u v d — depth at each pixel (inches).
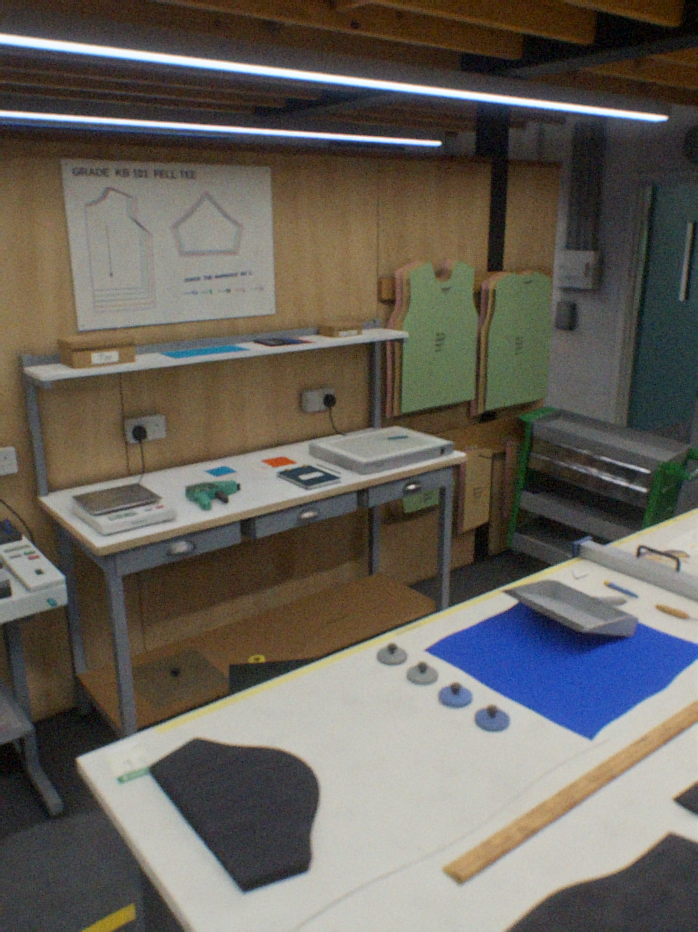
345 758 57.02
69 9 105.29
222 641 125.83
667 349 240.92
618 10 105.51
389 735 59.53
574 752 57.48
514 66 142.57
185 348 117.29
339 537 146.74
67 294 106.55
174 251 114.03
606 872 46.91
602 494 163.75
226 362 123.72
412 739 59.05
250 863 46.77
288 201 123.71
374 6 116.45
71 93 176.31
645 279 226.59
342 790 53.82
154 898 59.08
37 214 101.91
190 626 131.22
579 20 122.07
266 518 107.60
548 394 255.58
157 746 58.48
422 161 137.94
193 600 130.37
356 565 151.08
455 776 55.10
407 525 157.01
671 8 111.82
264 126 150.16
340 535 146.78
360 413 142.80
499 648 71.43
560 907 44.13
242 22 120.11
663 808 51.97
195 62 85.30
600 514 161.90
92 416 112.63
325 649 123.26
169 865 47.66
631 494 146.28
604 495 163.98
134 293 111.89
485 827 50.45
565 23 120.40
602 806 52.18
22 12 72.97
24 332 104.34
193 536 101.23
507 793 53.43
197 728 60.52
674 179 208.70
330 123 158.72
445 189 142.61
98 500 100.88
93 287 108.19
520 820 50.70
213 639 126.45
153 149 109.01
